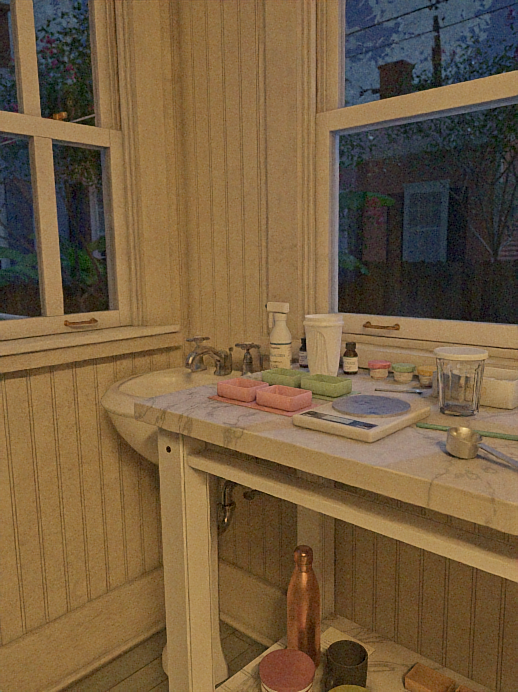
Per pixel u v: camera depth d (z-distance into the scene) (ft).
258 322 5.400
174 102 5.648
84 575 5.404
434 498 2.295
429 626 4.574
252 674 4.367
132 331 5.306
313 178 4.851
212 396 3.678
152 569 6.011
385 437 2.842
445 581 4.427
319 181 4.855
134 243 5.503
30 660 5.006
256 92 5.064
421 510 4.488
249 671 4.392
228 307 5.644
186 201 5.858
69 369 5.084
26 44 4.783
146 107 5.331
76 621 5.312
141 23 5.207
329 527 4.842
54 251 4.980
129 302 5.599
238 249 5.453
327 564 4.873
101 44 5.282
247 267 5.405
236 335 5.619
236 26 5.121
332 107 4.849
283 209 4.935
